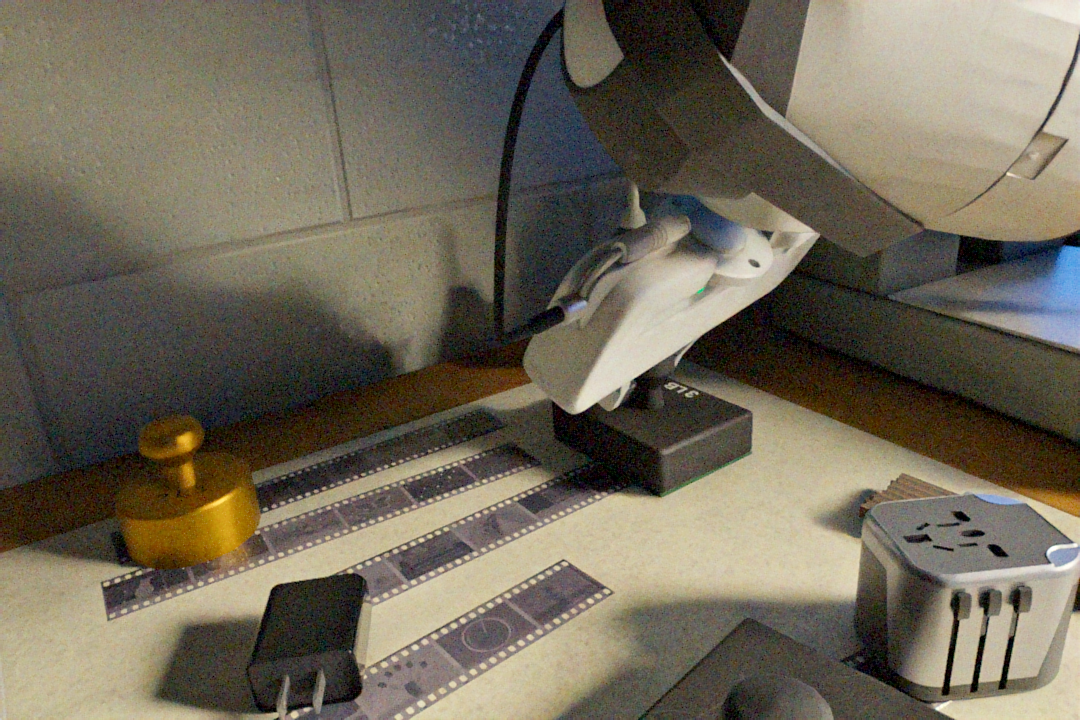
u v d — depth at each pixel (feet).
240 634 1.151
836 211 0.751
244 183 1.705
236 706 1.025
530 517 1.377
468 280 2.061
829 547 1.243
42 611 1.232
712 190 0.738
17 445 1.609
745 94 0.610
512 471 1.526
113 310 1.636
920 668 0.934
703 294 1.320
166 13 1.545
